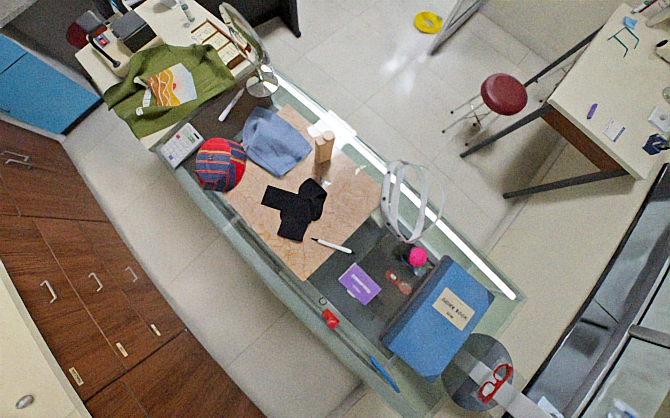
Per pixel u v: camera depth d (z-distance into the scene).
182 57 0.717
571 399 0.607
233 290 1.439
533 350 0.713
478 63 1.752
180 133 0.644
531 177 1.540
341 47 1.802
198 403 0.964
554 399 0.608
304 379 1.317
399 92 1.701
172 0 0.775
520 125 1.054
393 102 1.684
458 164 1.573
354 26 1.850
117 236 1.419
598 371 0.605
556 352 0.639
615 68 0.865
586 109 0.825
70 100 1.523
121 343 0.906
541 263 0.965
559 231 1.010
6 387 0.625
